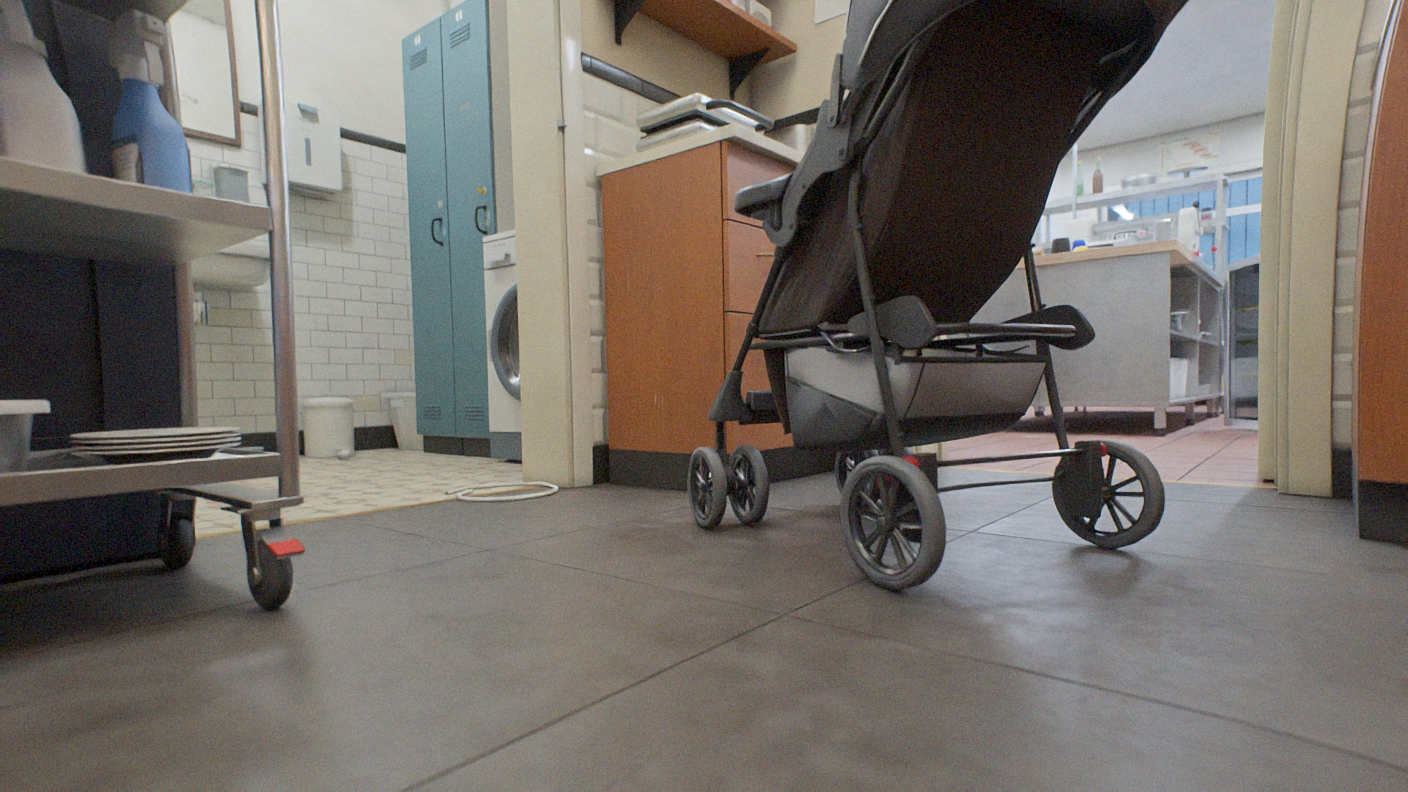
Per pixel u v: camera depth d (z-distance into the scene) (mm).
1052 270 3654
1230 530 1309
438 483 2148
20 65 941
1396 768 544
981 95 1031
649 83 2208
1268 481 1913
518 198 2065
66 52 1176
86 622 911
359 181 3441
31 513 1136
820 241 1165
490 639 797
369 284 3476
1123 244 3575
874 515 978
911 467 918
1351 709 621
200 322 2737
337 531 1440
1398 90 1170
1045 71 1065
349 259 3406
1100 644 755
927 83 981
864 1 980
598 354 2058
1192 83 6243
